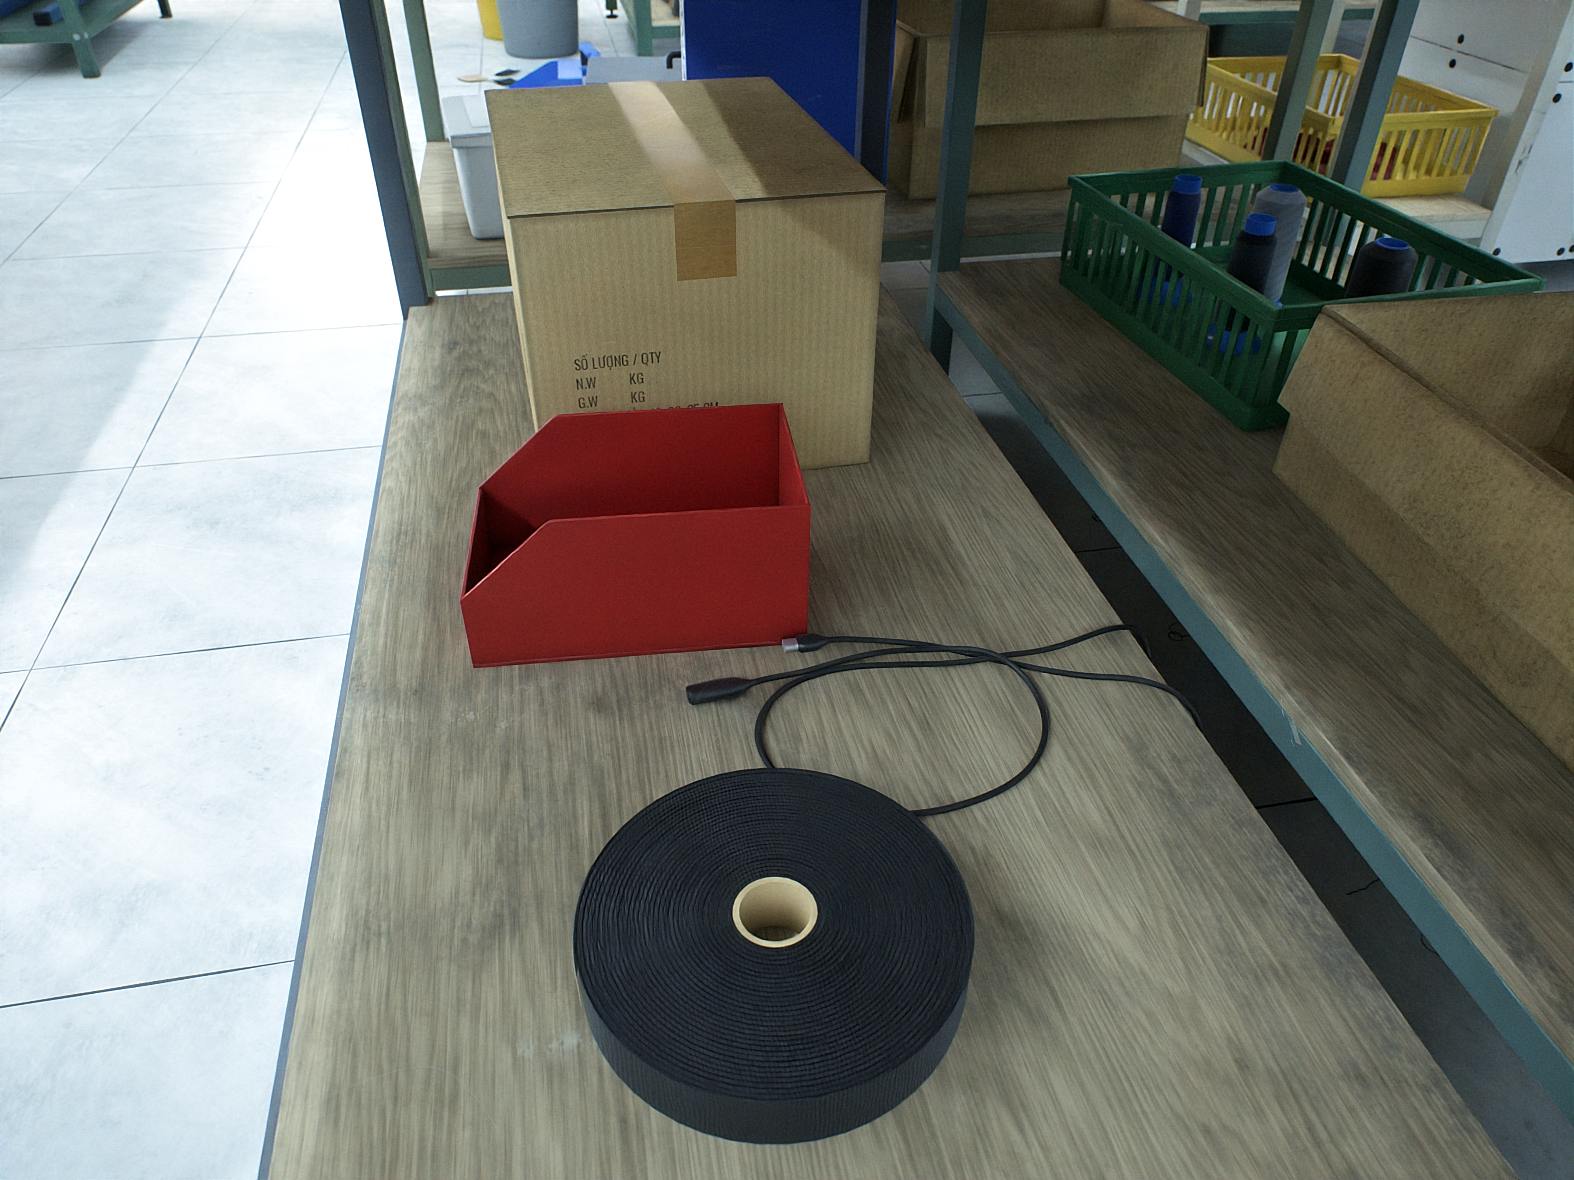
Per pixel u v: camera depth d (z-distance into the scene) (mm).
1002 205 1641
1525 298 965
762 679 781
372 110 1186
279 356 1695
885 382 1174
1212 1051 571
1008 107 1584
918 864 617
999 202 1652
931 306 1462
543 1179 515
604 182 896
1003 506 983
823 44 1491
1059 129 1641
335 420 1537
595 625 792
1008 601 872
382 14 1274
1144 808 702
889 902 598
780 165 937
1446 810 704
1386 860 707
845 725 759
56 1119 753
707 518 752
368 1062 560
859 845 627
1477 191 1897
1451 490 790
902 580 893
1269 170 1391
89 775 1003
